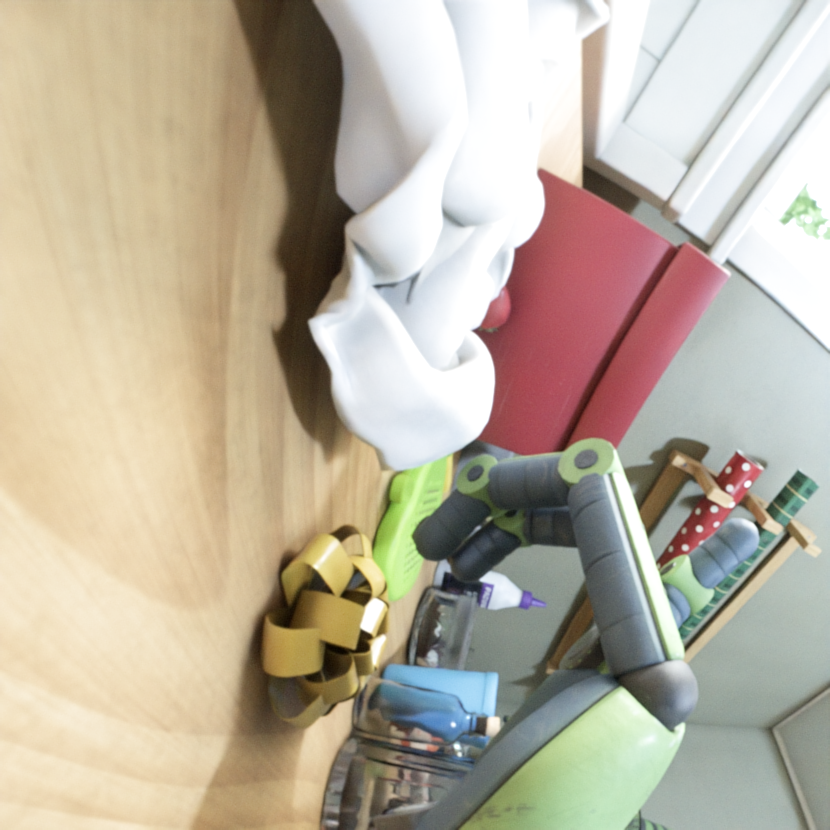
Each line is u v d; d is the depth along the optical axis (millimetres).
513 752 57
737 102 163
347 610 85
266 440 52
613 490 84
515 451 246
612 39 69
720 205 283
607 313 182
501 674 871
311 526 86
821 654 1141
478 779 56
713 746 1299
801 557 780
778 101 191
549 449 251
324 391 67
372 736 232
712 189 267
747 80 151
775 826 1158
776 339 431
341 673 95
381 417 62
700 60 137
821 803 1258
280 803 83
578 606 752
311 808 111
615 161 198
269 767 76
